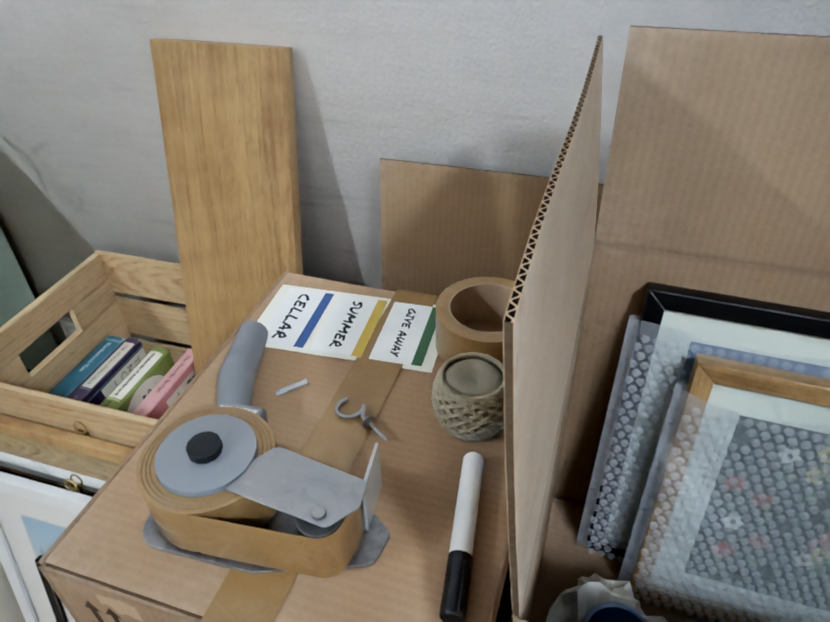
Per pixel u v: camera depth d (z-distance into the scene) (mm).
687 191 553
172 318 1091
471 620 442
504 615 562
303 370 643
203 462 480
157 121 906
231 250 908
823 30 613
